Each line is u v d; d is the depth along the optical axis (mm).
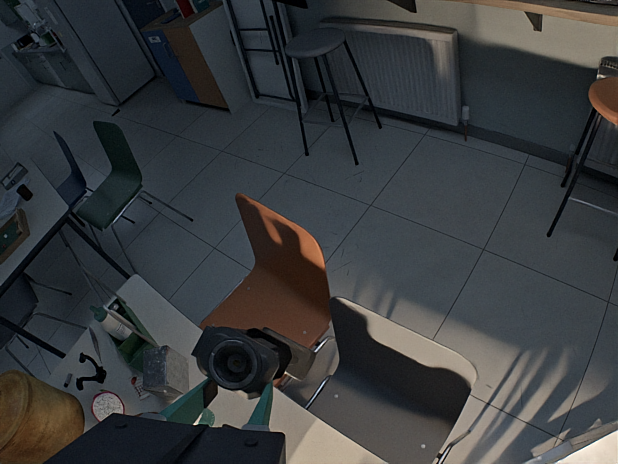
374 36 1998
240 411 837
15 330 1556
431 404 949
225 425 708
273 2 2231
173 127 3286
